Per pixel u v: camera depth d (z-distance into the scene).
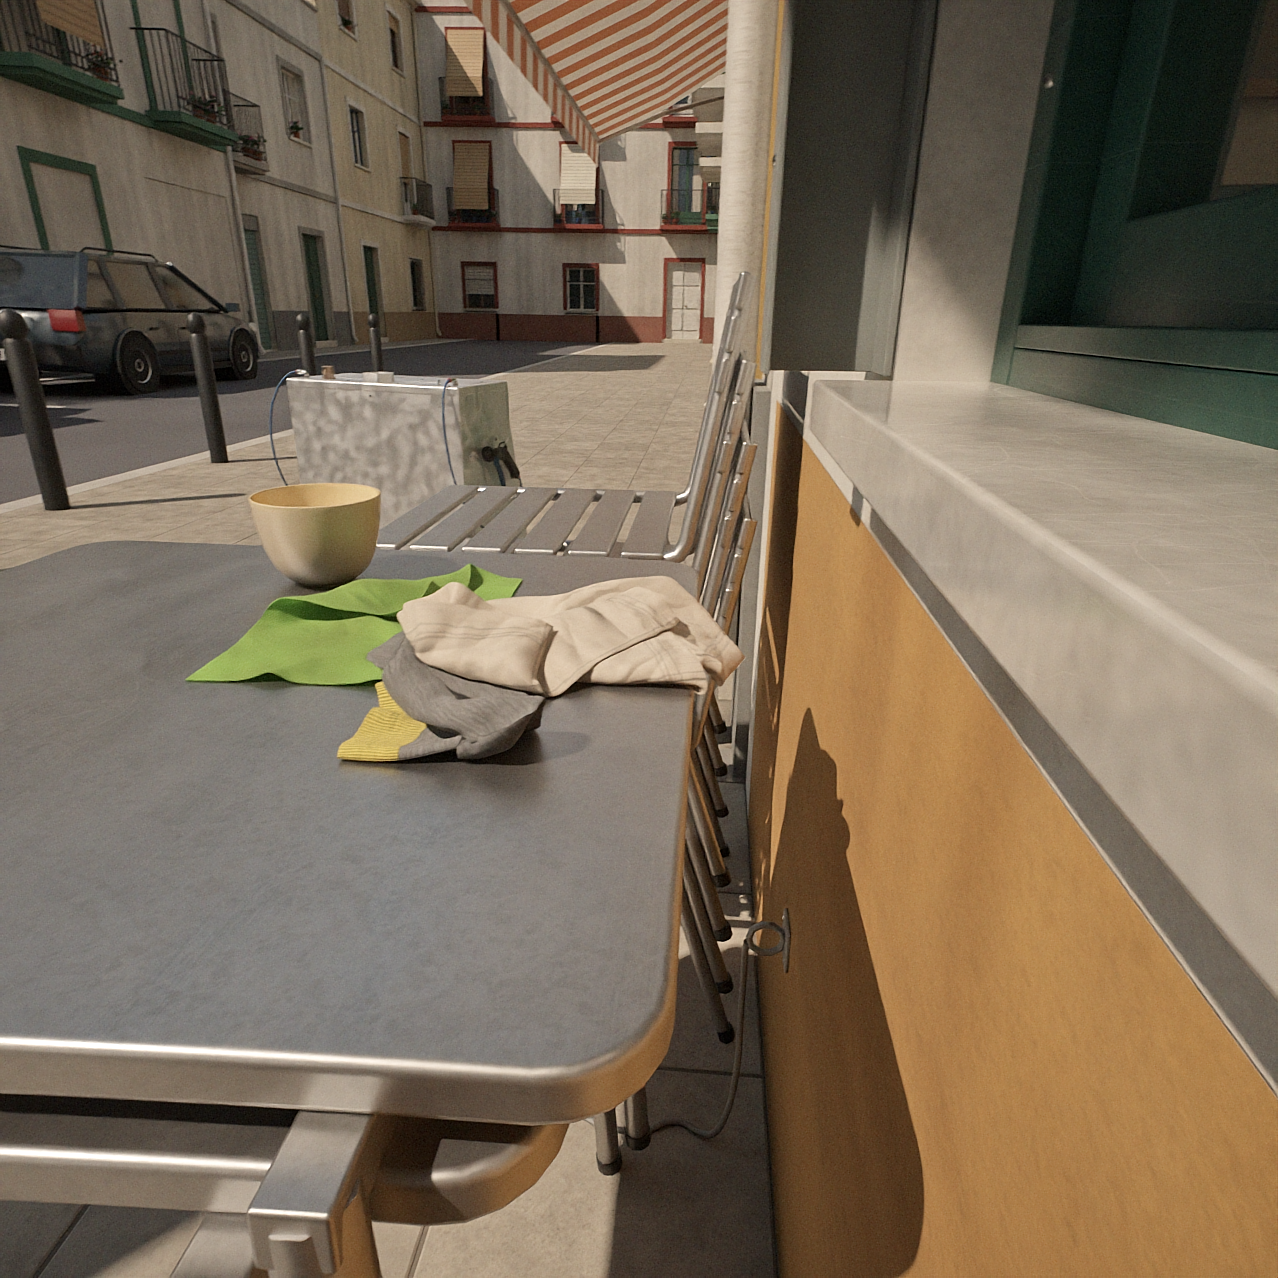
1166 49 0.396
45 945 0.297
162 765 0.412
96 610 0.616
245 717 0.460
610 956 0.293
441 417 1.916
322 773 0.406
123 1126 0.285
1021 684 0.166
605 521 1.204
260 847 0.350
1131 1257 0.220
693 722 1.131
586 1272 0.964
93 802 0.381
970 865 0.350
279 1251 0.237
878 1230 0.493
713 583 1.060
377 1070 0.253
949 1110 0.368
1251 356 0.275
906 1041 0.442
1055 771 0.273
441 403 1.905
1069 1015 0.257
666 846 0.354
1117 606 0.129
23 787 0.392
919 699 0.440
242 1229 0.277
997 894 0.319
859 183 0.544
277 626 0.584
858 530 0.638
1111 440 0.280
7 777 0.401
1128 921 0.224
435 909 0.315
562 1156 1.090
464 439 1.931
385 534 1.117
